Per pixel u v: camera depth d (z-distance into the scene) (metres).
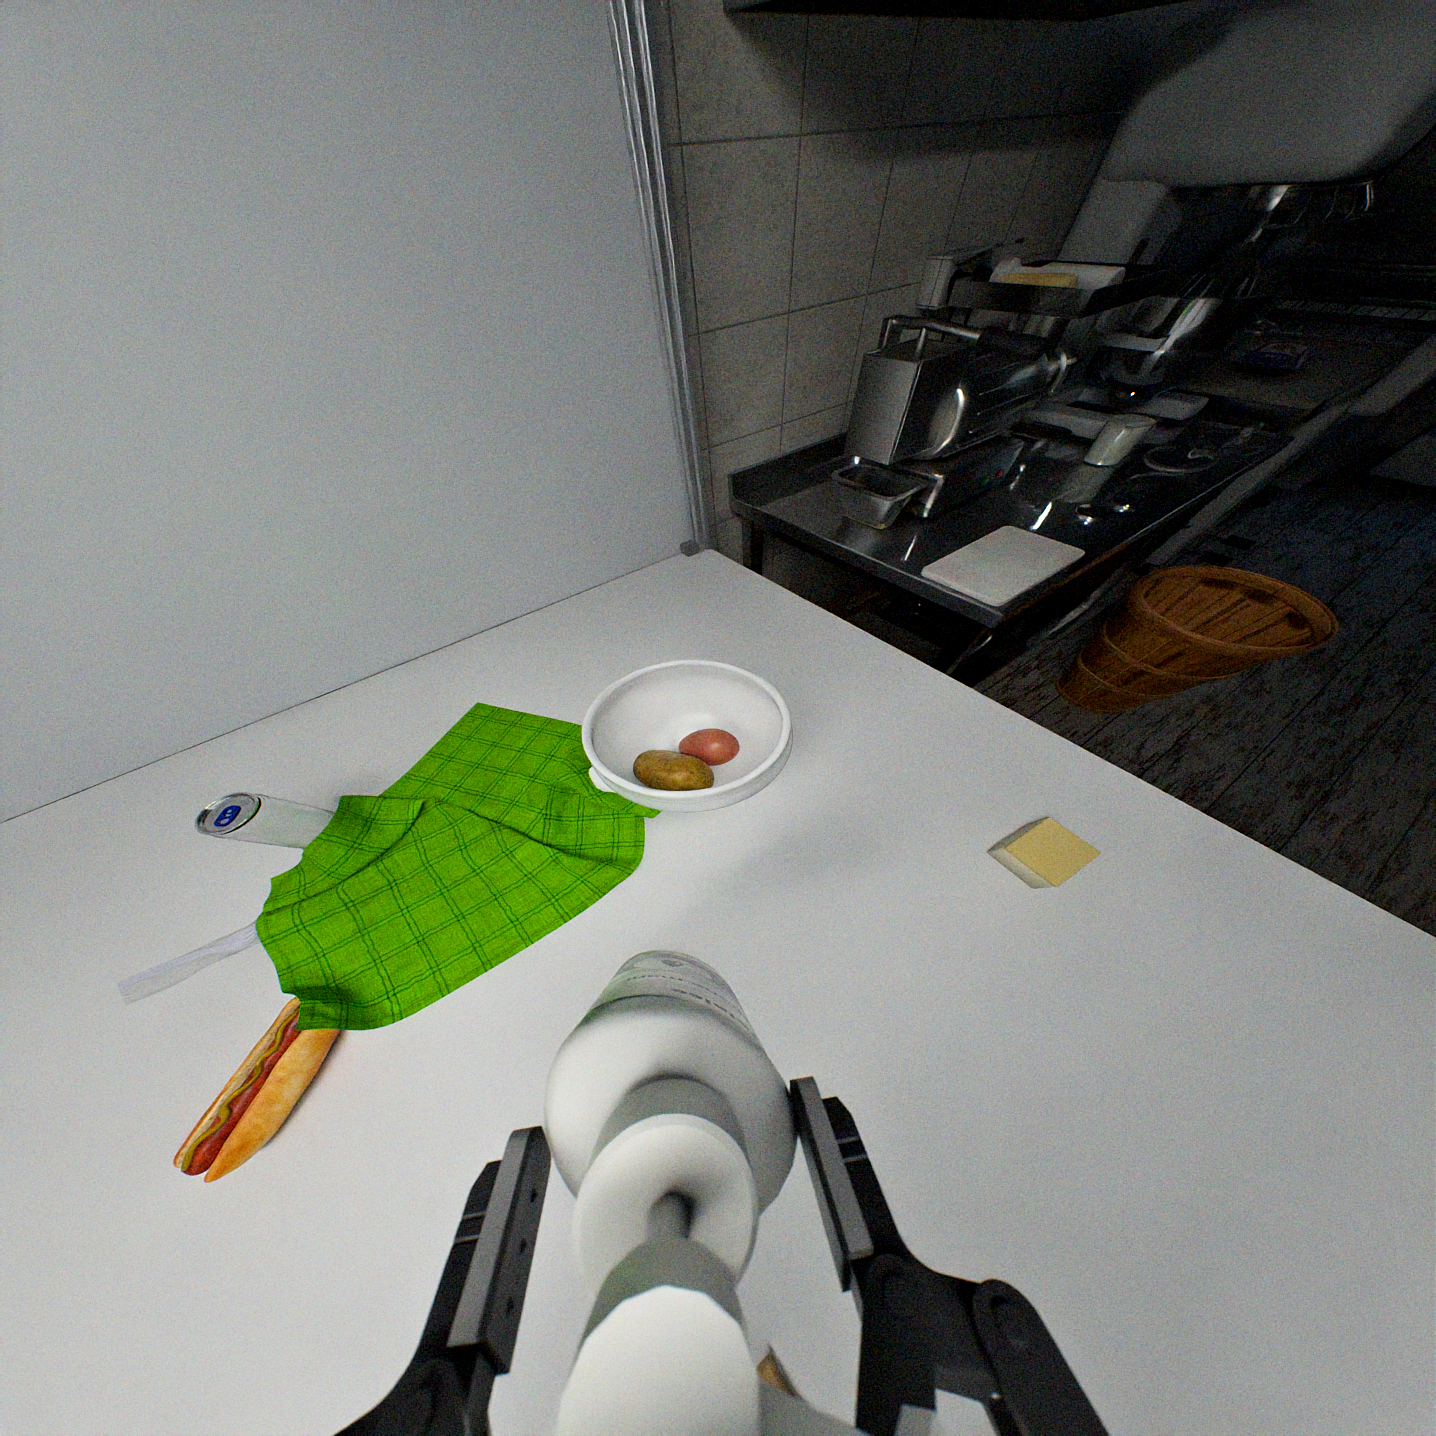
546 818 0.527
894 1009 0.413
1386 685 1.540
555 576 0.784
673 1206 0.080
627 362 0.583
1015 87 0.680
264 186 0.346
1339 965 0.415
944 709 0.625
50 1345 0.318
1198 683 1.251
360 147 0.356
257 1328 0.317
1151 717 1.512
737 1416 0.051
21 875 0.546
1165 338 0.869
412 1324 0.315
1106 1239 0.321
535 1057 0.406
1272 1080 0.368
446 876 0.512
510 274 0.459
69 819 0.593
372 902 0.500
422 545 0.619
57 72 0.278
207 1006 0.446
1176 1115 0.359
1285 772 1.361
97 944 0.490
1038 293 0.637
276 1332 0.316
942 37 0.585
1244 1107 0.359
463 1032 0.420
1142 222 0.825
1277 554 2.023
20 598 0.445
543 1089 0.391
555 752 0.615
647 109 0.408
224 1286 0.330
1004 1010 0.408
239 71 0.308
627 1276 0.059
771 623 0.759
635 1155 0.085
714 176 0.564
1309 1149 0.343
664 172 0.445
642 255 0.507
